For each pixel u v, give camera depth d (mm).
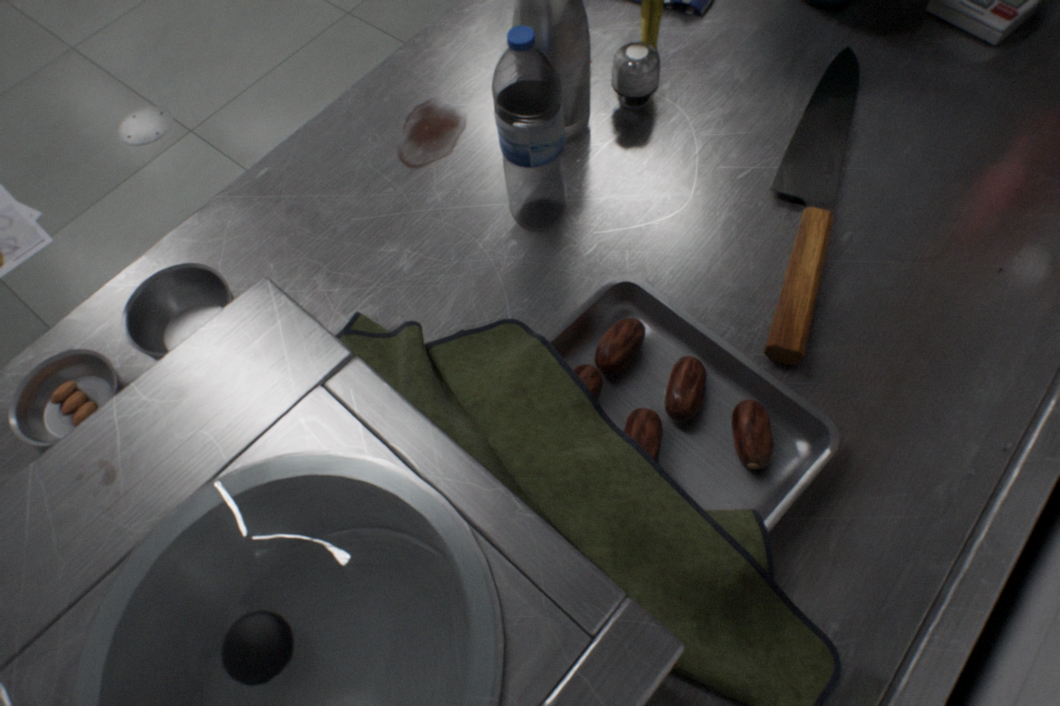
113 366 545
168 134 1968
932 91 654
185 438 367
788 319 519
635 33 720
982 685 351
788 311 523
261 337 394
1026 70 659
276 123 1960
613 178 629
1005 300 544
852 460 491
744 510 461
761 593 435
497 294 577
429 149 661
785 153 620
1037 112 633
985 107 640
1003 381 512
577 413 490
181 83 2068
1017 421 430
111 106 2040
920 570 422
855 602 447
